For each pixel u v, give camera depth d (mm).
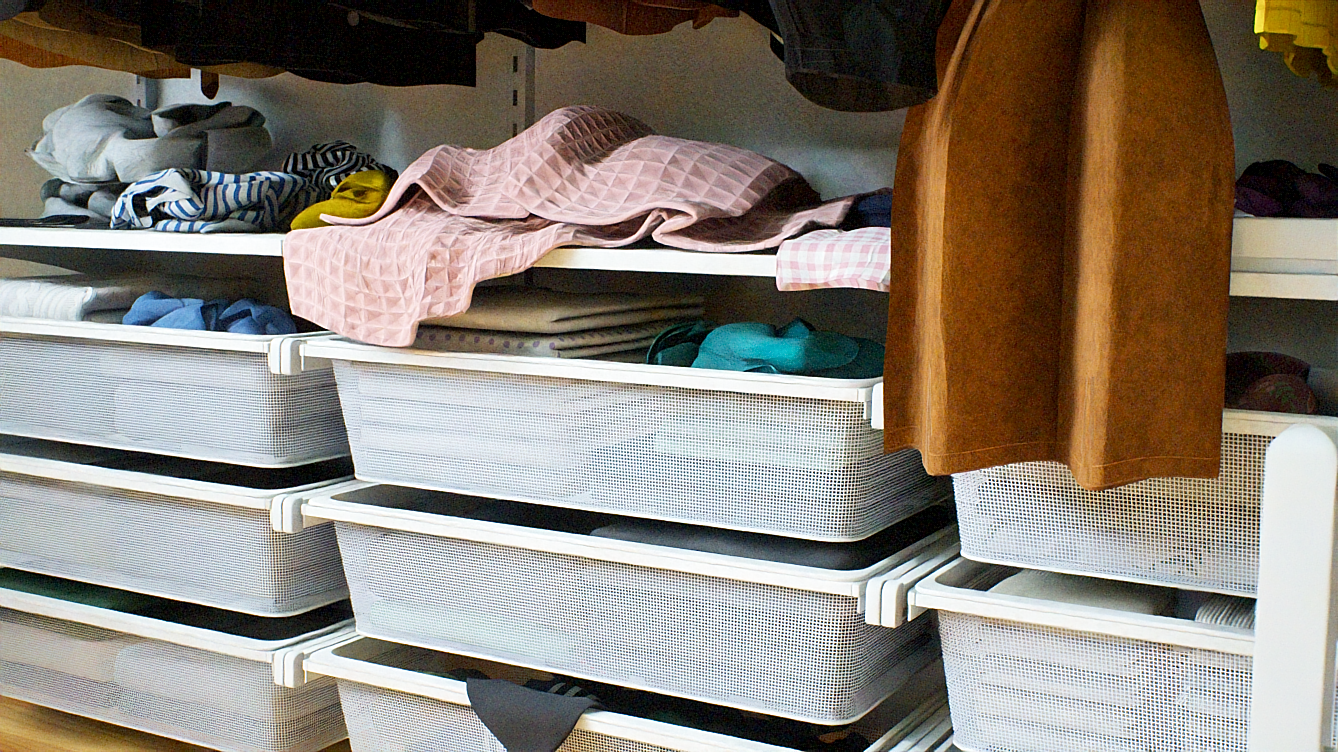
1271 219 1014
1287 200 1284
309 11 1477
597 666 1342
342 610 1817
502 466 1369
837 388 1170
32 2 1409
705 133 1650
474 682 1365
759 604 1257
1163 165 978
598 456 1330
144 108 1938
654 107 1678
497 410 1355
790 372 1229
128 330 1537
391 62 1574
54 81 2133
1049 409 1067
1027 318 1049
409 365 1391
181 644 1567
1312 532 505
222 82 1981
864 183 1567
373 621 1461
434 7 1401
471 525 1350
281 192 1643
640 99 1685
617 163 1354
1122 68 969
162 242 1503
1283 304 1383
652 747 1332
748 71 1619
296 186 1659
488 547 1431
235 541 1526
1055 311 1060
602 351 1386
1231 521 1078
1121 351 971
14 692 1730
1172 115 985
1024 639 1165
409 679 1399
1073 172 1045
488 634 1394
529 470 1379
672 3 1463
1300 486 505
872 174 1562
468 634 1406
